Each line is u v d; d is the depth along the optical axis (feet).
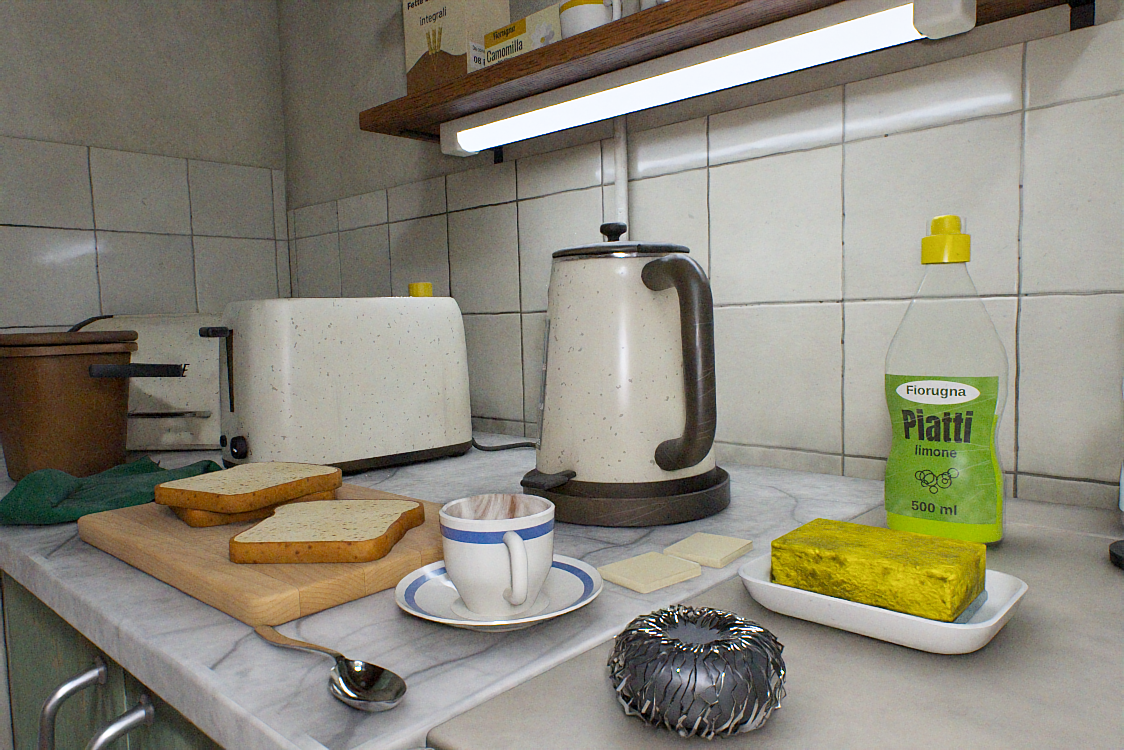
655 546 1.822
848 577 1.317
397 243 4.101
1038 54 2.085
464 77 2.710
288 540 1.593
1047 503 2.115
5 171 3.818
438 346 2.968
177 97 4.406
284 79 4.813
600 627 1.361
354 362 2.743
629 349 2.014
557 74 2.513
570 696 1.119
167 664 1.305
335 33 4.394
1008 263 2.170
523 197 3.439
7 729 2.799
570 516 2.028
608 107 2.538
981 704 1.067
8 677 2.823
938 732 1.000
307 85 4.638
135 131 4.257
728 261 2.766
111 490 2.429
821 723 1.028
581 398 2.048
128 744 1.849
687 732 0.978
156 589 1.628
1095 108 2.009
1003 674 1.151
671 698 0.964
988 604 1.369
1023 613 1.374
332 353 2.692
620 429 2.012
